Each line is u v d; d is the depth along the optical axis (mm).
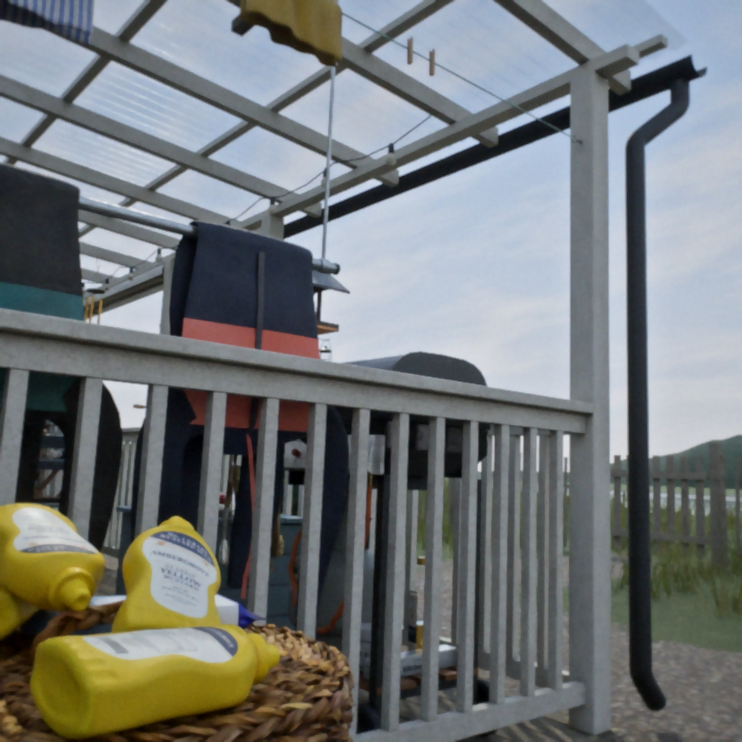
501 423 1985
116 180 3880
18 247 1335
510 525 2444
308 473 1589
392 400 1739
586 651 2139
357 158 3138
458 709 1824
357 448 1667
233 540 1675
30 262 1345
